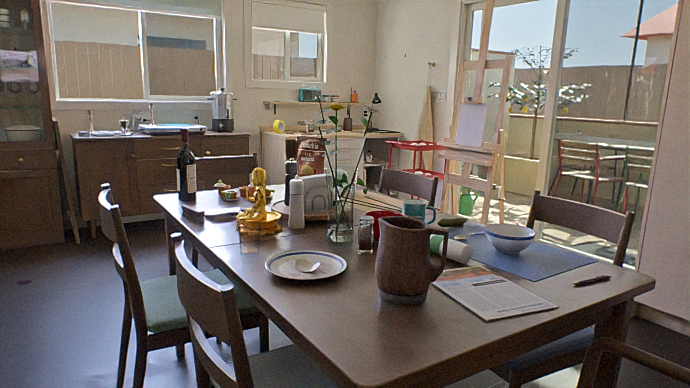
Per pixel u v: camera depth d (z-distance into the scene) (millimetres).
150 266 3291
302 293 1102
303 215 1615
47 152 3555
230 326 873
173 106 4352
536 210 1851
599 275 1266
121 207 3870
